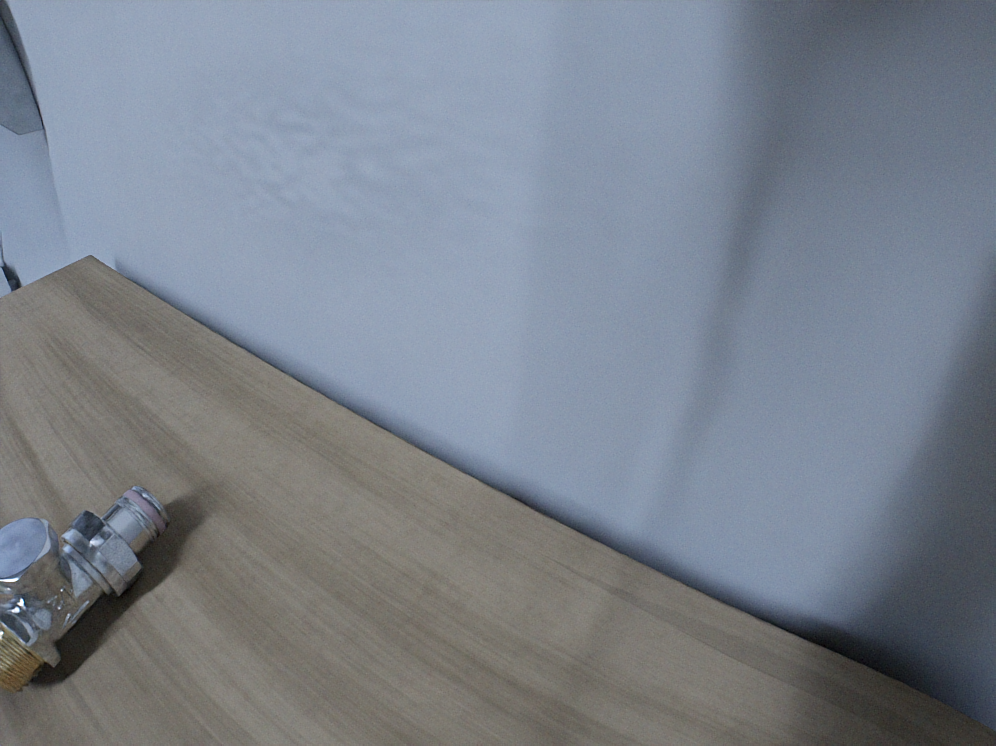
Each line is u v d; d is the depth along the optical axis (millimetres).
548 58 140
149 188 313
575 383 196
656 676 155
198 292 338
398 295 226
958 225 100
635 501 208
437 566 188
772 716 141
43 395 245
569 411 204
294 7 177
